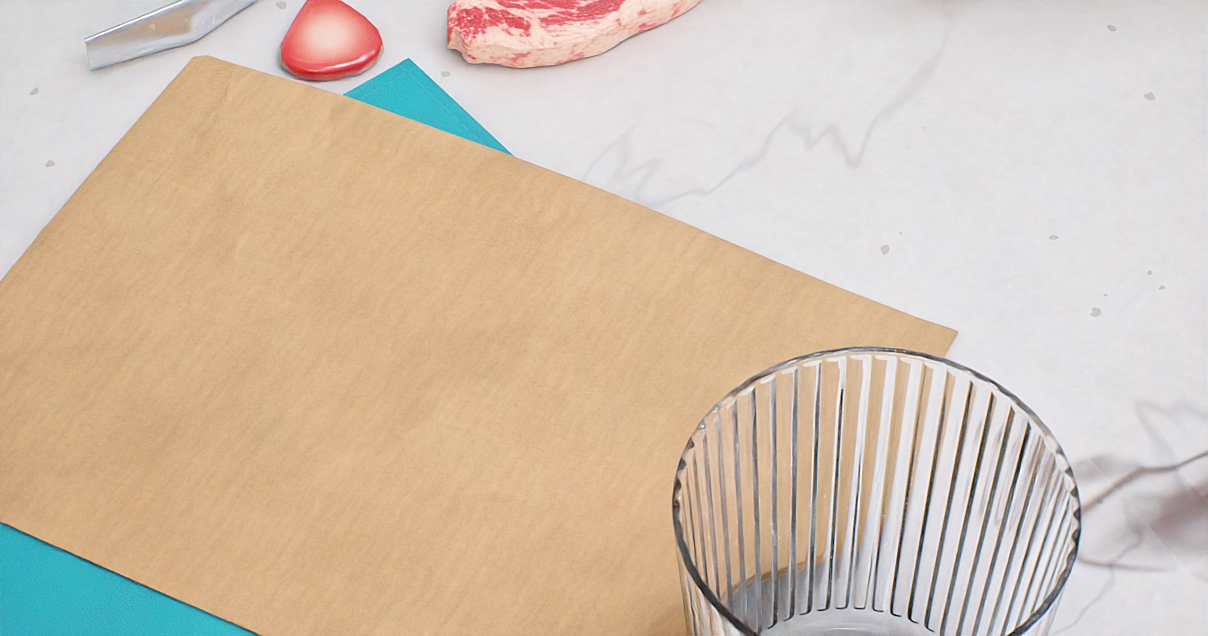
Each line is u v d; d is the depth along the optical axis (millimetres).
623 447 763
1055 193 822
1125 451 767
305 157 824
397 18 864
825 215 817
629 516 749
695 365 779
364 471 758
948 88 846
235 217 811
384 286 796
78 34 862
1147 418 774
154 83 849
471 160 823
